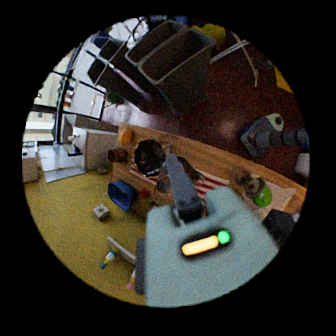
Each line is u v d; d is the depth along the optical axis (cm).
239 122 97.4
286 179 25.1
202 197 41.8
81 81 108.5
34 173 37.4
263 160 91.4
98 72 78.9
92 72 73.3
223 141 109.1
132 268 26.9
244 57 71.2
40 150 74.2
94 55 97.8
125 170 57.2
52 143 104.6
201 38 31.5
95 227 39.0
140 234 46.1
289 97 57.5
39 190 32.8
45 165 58.4
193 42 38.4
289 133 33.2
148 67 48.9
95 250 27.9
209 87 102.6
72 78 91.1
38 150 72.5
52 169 60.1
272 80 63.7
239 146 102.3
